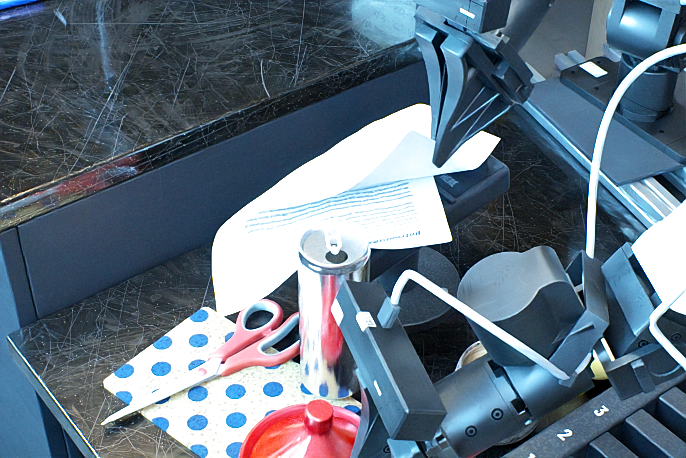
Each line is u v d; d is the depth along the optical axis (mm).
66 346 1054
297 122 1159
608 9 2269
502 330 723
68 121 1083
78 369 1033
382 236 992
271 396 1004
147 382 1016
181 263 1142
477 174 1042
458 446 788
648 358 761
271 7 1250
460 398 788
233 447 961
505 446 968
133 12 1240
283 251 1015
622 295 772
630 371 766
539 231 1183
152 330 1071
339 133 1206
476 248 1162
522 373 783
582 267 823
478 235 1178
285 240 1023
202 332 1064
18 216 1007
